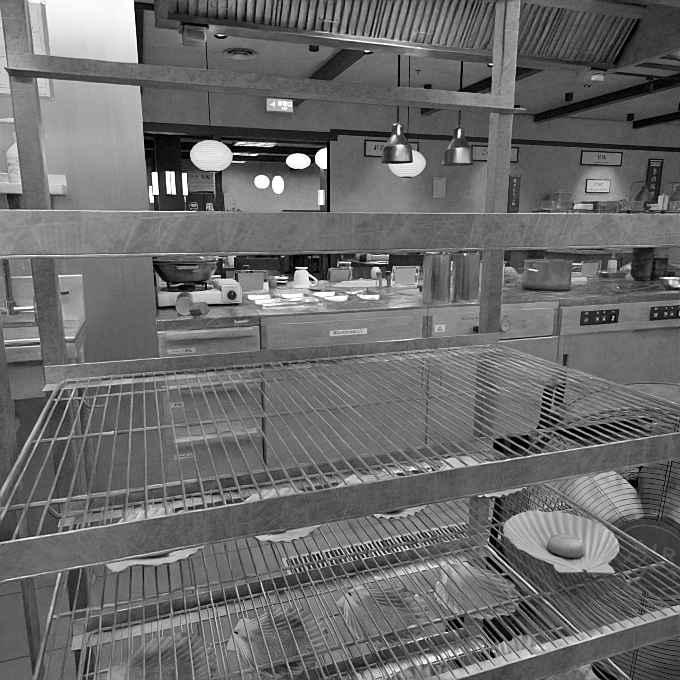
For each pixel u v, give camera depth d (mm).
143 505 723
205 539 336
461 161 3246
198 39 2456
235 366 738
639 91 7302
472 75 6798
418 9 2698
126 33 1793
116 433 500
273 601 809
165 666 675
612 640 477
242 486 775
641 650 1346
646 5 3002
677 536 1144
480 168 9082
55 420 686
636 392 624
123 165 1863
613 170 9958
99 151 1832
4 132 1737
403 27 2761
